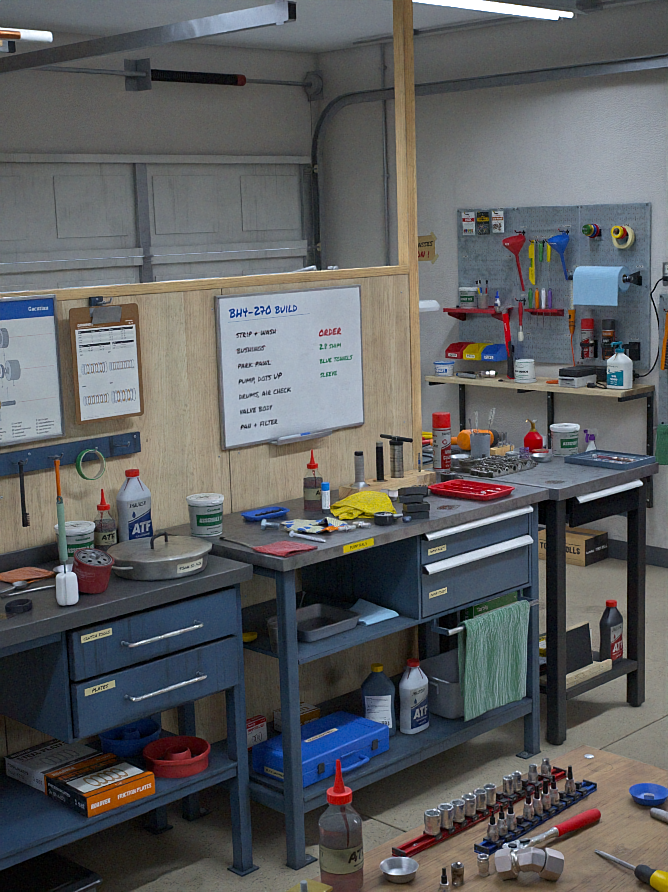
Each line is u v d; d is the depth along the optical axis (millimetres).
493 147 7247
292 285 4312
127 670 3411
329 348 4434
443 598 4129
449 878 1936
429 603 4085
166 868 3832
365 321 4560
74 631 3289
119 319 3793
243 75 7589
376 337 4605
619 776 2265
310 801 3817
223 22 4673
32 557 3710
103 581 3407
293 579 3678
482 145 7298
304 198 8051
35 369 3668
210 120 7577
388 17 6700
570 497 4465
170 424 4024
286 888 3696
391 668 4825
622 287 6638
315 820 4107
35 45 6762
